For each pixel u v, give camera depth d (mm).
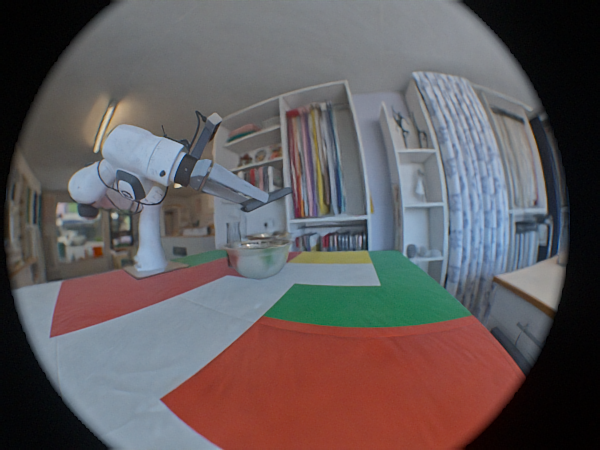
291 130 1387
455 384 65
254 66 995
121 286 393
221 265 774
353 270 582
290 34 682
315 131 1270
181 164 263
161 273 592
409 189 1216
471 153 666
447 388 67
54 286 185
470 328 133
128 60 457
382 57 784
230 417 92
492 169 588
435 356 125
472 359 79
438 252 919
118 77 546
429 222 1153
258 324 290
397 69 868
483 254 676
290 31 654
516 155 440
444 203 873
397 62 785
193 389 121
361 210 1538
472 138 648
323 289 445
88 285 318
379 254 776
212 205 5978
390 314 266
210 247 3609
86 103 523
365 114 1346
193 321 282
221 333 254
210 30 539
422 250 989
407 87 1060
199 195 6287
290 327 277
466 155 683
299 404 114
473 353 87
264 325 287
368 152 1378
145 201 580
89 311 190
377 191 1374
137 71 615
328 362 179
